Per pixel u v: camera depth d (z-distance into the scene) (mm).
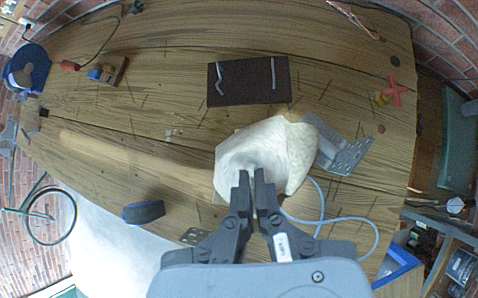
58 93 433
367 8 257
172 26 343
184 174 328
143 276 1355
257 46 306
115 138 365
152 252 1331
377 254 256
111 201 366
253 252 302
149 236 1336
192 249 95
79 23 437
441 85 344
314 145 256
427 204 360
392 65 254
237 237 89
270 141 210
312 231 283
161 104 341
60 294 1326
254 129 240
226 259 79
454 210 287
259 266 69
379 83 262
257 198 107
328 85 281
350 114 274
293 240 82
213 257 81
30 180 1128
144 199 346
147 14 361
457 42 170
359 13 265
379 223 259
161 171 338
